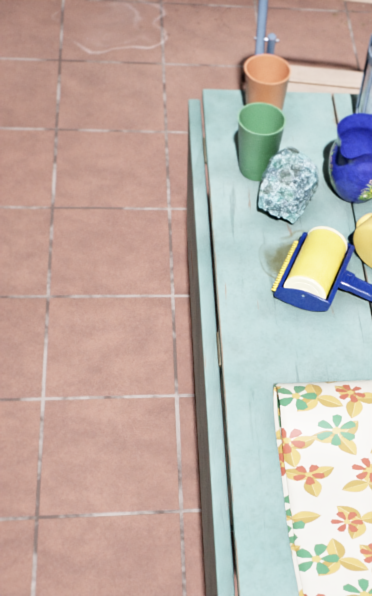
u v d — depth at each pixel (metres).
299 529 1.173
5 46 2.718
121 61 2.746
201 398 1.437
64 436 2.048
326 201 1.501
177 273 2.337
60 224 2.376
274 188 1.416
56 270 2.294
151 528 1.956
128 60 2.752
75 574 1.881
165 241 2.390
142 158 2.540
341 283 1.368
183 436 2.086
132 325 2.233
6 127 2.540
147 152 2.555
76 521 1.943
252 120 1.473
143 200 2.457
